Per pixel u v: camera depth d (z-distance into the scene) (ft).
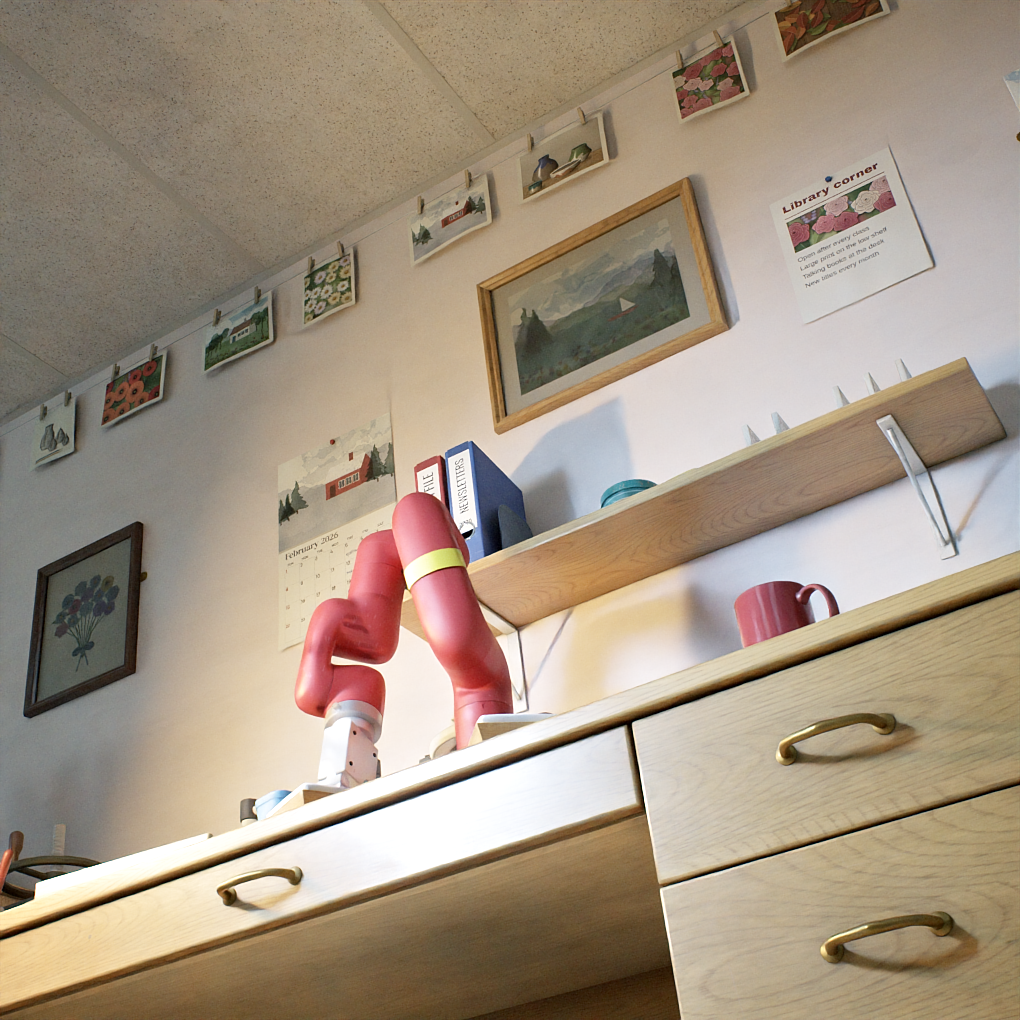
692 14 8.614
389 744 7.595
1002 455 6.376
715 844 4.240
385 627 6.276
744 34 8.546
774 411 7.178
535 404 8.055
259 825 5.239
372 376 9.033
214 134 9.022
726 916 4.120
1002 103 7.252
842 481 6.566
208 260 9.960
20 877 8.749
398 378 8.885
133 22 8.266
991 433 6.354
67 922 5.615
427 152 9.324
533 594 7.171
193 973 5.443
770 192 7.858
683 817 4.338
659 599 7.052
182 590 9.124
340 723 5.937
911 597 4.212
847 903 3.943
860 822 4.026
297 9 8.303
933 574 6.302
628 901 5.223
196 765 8.336
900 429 6.226
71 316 10.300
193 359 10.215
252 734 8.196
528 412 8.034
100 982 5.463
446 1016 6.384
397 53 8.636
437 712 7.511
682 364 7.653
